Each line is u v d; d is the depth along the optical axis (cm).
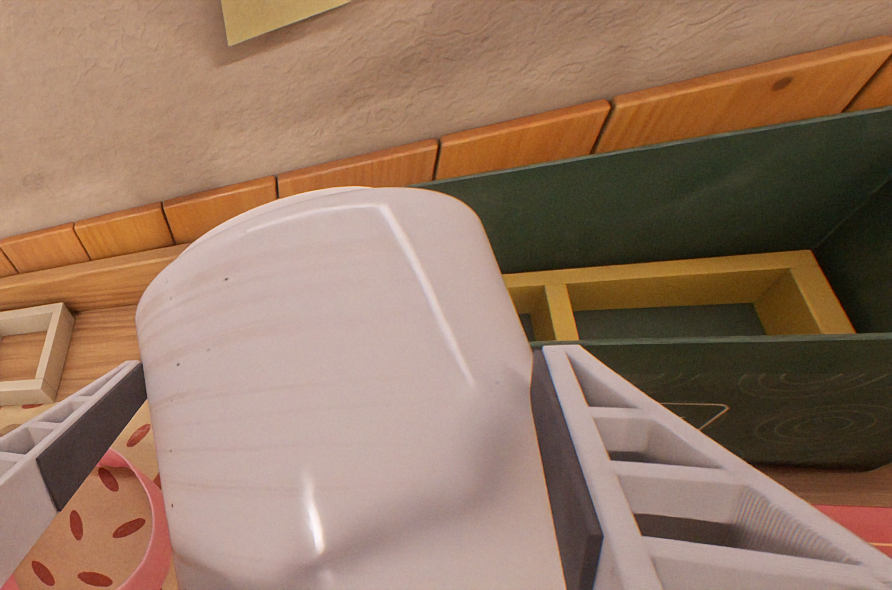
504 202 28.6
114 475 42.1
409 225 8.3
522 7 26.3
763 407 21.6
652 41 26.3
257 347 8.7
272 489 8.3
